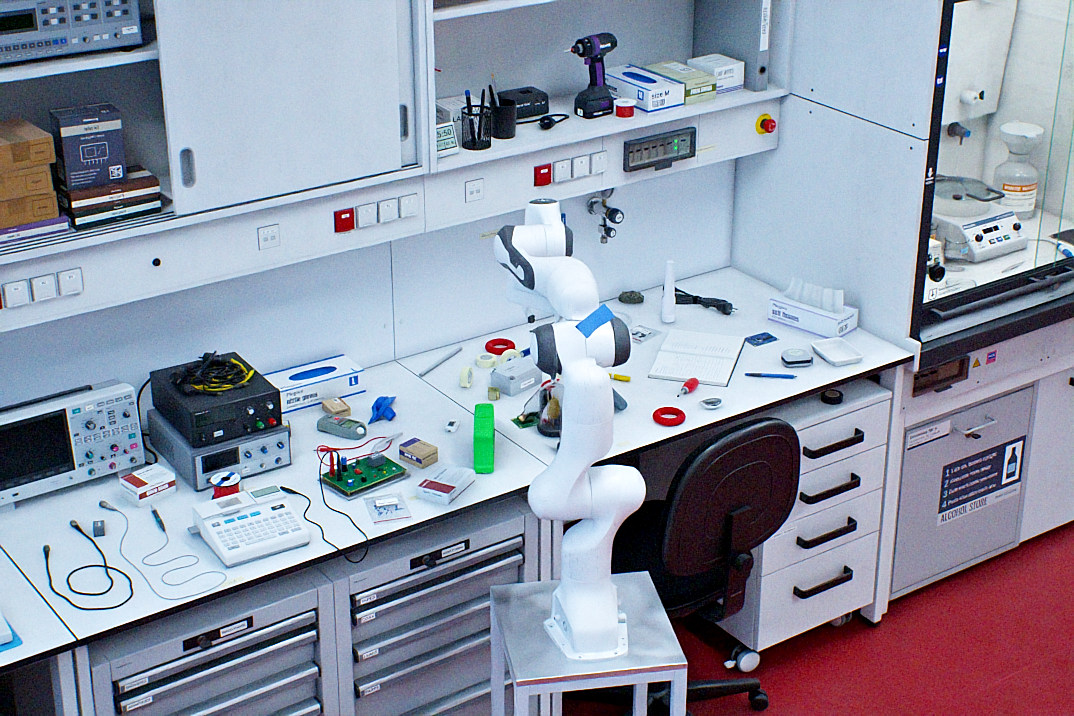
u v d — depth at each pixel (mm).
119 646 3815
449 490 4160
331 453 4216
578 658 3885
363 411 4595
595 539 3879
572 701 4976
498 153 4570
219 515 3993
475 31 4776
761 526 4430
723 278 5421
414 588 4211
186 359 4492
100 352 4346
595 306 3823
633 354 4921
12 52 3825
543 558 4406
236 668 3954
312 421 4543
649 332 5032
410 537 4220
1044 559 5682
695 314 5173
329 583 4038
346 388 4644
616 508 3851
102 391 4209
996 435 5421
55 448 4145
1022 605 5441
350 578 4066
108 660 3772
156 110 4318
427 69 4360
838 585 5131
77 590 3828
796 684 5058
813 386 4745
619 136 4833
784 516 4482
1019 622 5357
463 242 4874
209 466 4195
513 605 4085
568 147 4743
